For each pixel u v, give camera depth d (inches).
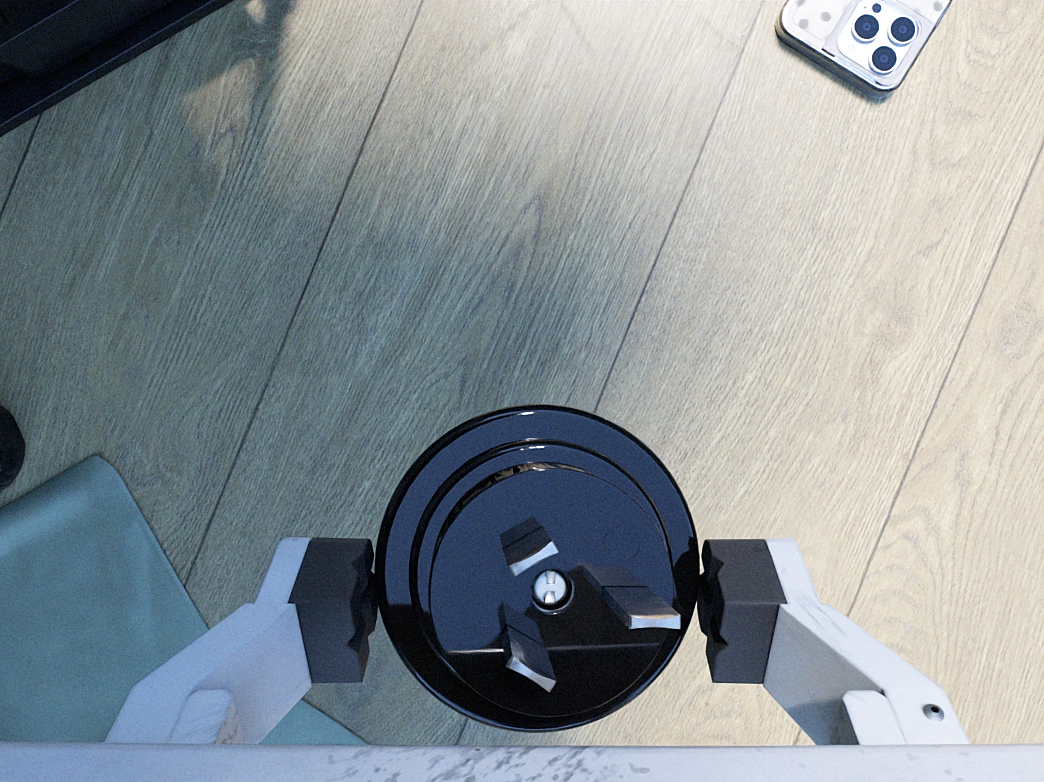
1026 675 17.71
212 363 17.67
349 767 3.55
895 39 17.02
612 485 4.66
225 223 17.62
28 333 17.68
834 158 17.54
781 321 17.60
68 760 3.58
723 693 17.74
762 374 17.62
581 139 17.56
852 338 17.60
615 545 4.64
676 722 17.76
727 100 17.53
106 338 17.67
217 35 17.55
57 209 17.63
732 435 17.65
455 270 17.62
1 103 17.18
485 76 17.54
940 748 3.65
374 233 17.61
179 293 17.65
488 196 17.59
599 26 17.51
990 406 17.61
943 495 17.65
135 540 17.65
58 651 17.71
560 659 4.58
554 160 17.57
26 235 17.64
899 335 17.60
